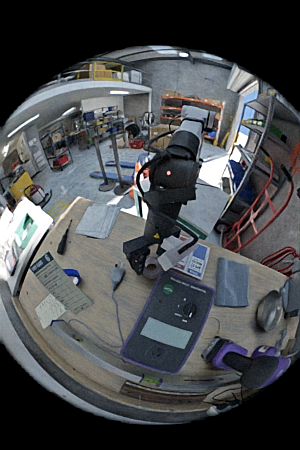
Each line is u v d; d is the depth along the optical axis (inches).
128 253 7.87
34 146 75.91
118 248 13.89
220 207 20.97
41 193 63.50
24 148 59.89
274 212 20.81
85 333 8.34
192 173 5.71
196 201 21.35
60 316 8.74
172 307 8.78
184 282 9.92
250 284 11.50
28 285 9.58
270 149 28.64
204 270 12.35
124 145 126.24
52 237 14.22
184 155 5.80
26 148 63.34
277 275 11.63
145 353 6.49
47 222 14.96
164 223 7.84
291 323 5.86
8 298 5.28
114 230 15.17
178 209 7.63
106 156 106.82
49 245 13.48
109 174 78.48
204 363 6.80
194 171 5.67
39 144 83.47
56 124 128.82
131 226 15.55
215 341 7.78
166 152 5.35
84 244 13.94
